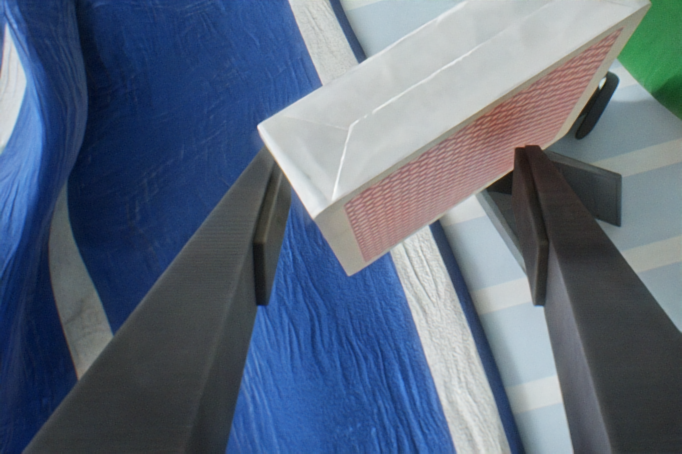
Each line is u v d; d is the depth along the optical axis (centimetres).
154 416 10.4
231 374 12.6
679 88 48.1
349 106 13.4
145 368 11.2
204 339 11.8
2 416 44.9
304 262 48.2
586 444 11.4
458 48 13.8
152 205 52.2
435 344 46.2
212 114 55.2
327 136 13.3
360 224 15.9
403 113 13.4
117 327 49.1
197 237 14.1
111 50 56.4
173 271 13.2
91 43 56.6
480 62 13.8
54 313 49.3
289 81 55.0
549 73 14.3
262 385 45.2
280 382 44.9
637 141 49.7
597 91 49.3
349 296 47.4
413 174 14.8
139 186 53.5
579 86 17.3
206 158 53.3
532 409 44.5
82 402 10.6
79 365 48.5
